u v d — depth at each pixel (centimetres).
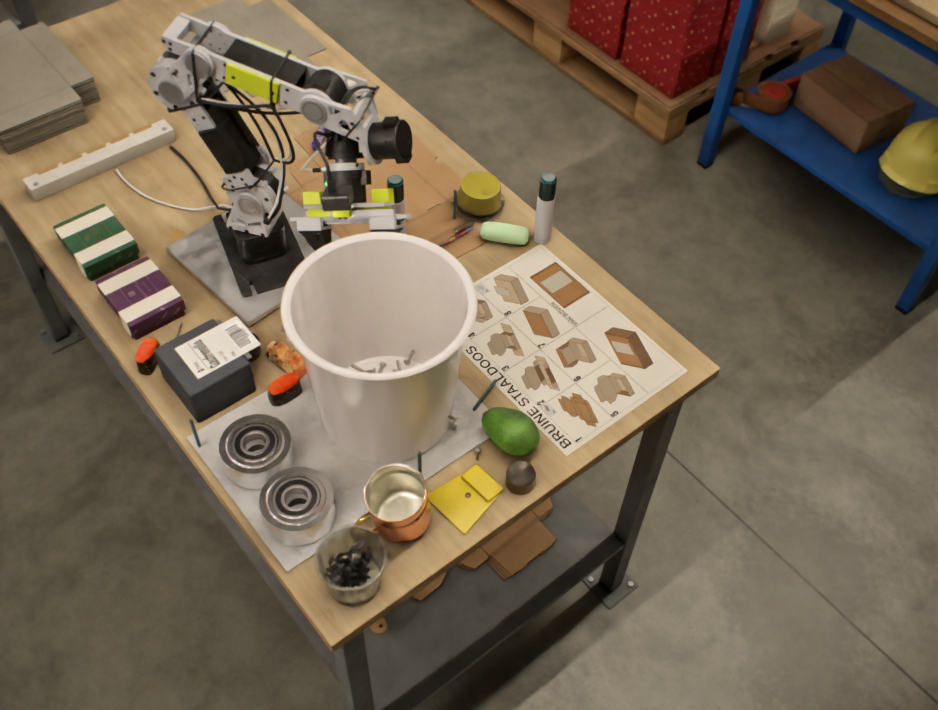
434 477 155.1
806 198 322.1
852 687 223.7
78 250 177.0
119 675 220.7
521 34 369.2
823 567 241.7
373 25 373.8
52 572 235.3
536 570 211.7
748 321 289.3
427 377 139.0
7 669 220.8
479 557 212.3
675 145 336.4
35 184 188.1
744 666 226.0
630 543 218.0
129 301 170.0
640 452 191.5
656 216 315.0
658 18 314.4
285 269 177.5
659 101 327.5
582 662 225.5
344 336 161.7
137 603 231.1
